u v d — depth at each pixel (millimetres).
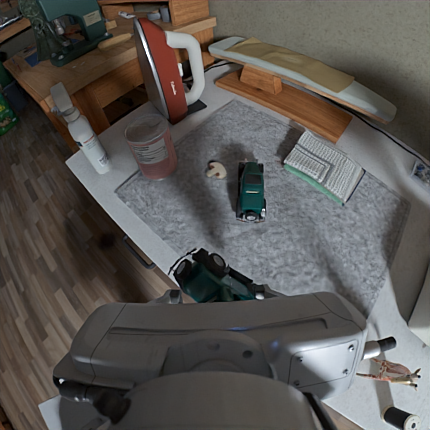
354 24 346
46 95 375
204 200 389
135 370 97
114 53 442
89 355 101
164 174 404
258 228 358
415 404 196
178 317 144
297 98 508
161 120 347
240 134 465
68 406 316
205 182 407
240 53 444
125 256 1134
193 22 527
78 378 94
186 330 130
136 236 367
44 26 452
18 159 1619
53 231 1230
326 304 139
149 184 413
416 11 234
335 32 392
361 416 206
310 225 355
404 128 436
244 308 151
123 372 97
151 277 1075
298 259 329
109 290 1047
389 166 415
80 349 105
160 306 161
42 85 410
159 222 373
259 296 197
